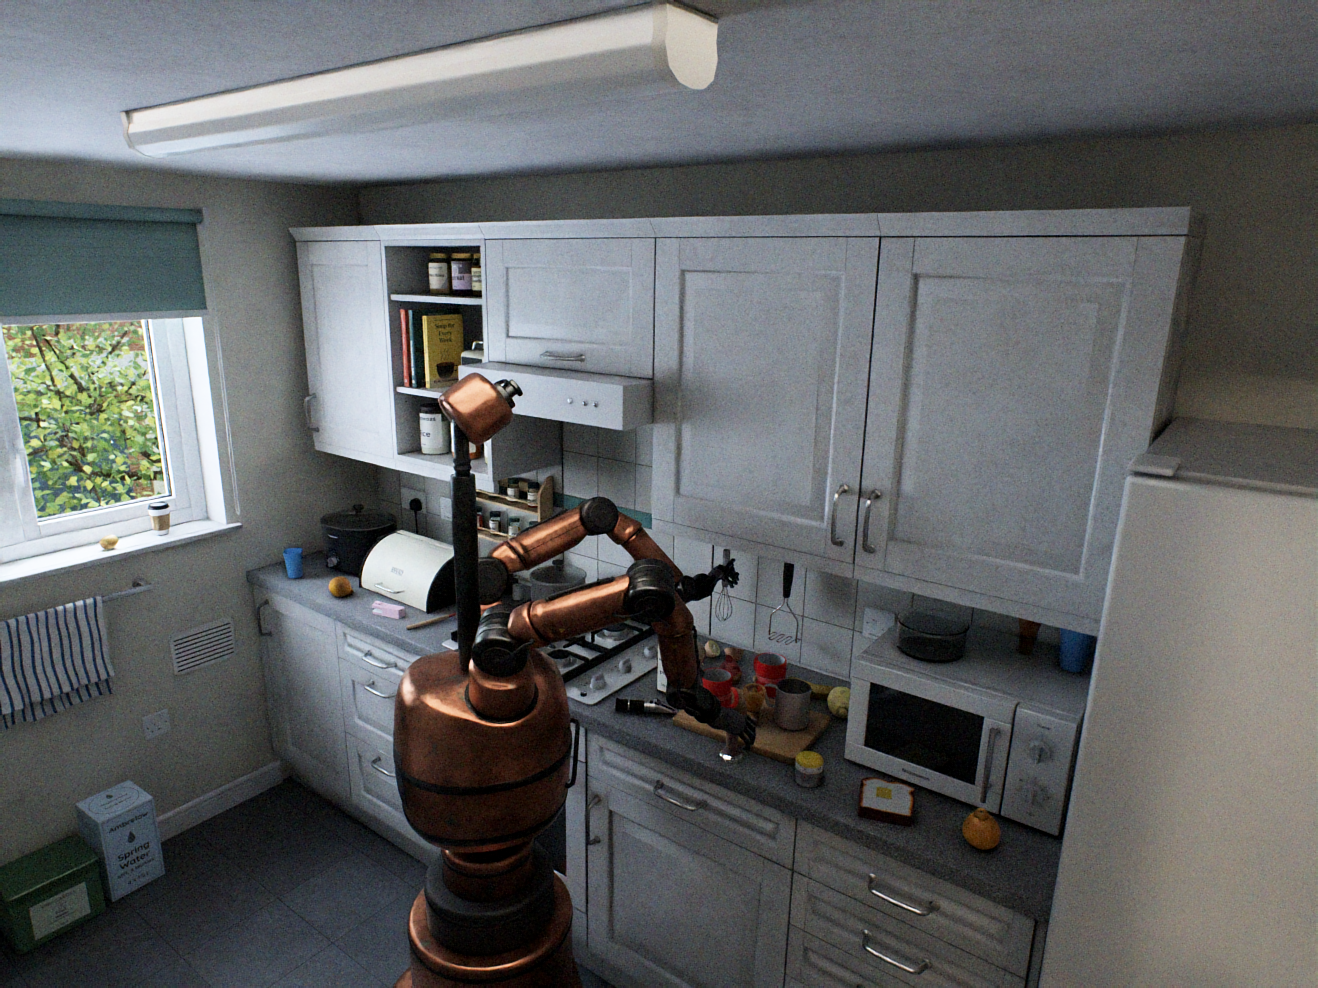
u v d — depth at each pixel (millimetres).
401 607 2744
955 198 1940
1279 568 1162
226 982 2447
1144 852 1346
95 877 2665
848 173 2078
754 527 2074
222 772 3187
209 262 2832
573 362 2318
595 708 2200
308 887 2818
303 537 3292
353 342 2901
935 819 1768
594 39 905
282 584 3005
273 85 1269
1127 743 1328
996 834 1653
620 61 892
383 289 2744
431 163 2345
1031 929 1570
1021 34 961
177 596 2939
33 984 2444
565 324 2309
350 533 3037
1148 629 1276
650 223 2053
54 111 1575
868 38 987
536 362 2401
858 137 1759
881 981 1799
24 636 2520
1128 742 1326
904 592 2207
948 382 1721
